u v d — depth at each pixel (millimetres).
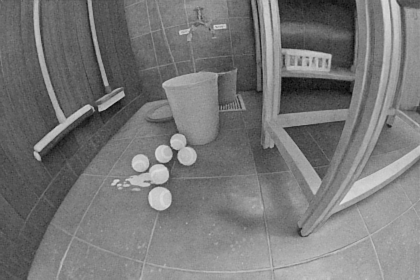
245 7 846
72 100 541
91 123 682
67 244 279
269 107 472
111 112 856
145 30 961
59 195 422
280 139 406
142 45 1032
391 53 67
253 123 771
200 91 536
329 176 197
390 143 453
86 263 245
